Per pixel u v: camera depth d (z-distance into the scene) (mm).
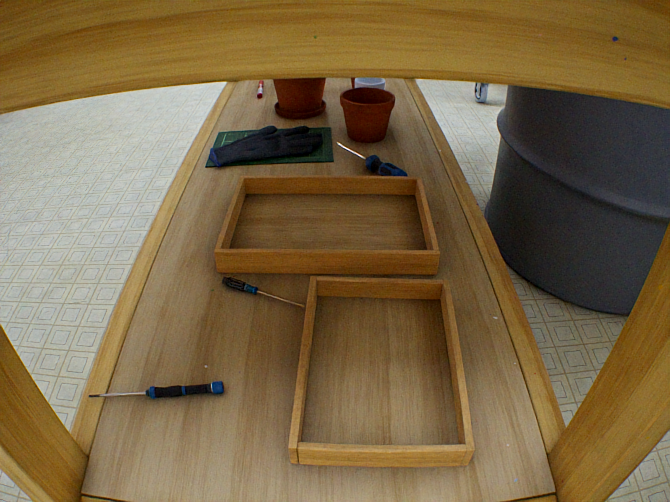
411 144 1096
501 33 139
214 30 138
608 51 140
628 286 965
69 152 1699
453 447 470
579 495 399
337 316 663
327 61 146
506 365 599
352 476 482
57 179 1525
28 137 1876
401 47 143
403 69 148
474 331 647
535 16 135
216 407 549
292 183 898
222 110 1279
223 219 855
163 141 1719
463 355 614
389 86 1423
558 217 976
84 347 932
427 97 2064
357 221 839
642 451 332
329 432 520
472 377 586
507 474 475
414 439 511
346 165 1011
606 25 134
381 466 489
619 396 354
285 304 689
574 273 1007
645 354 320
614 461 346
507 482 467
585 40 139
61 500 396
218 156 1023
